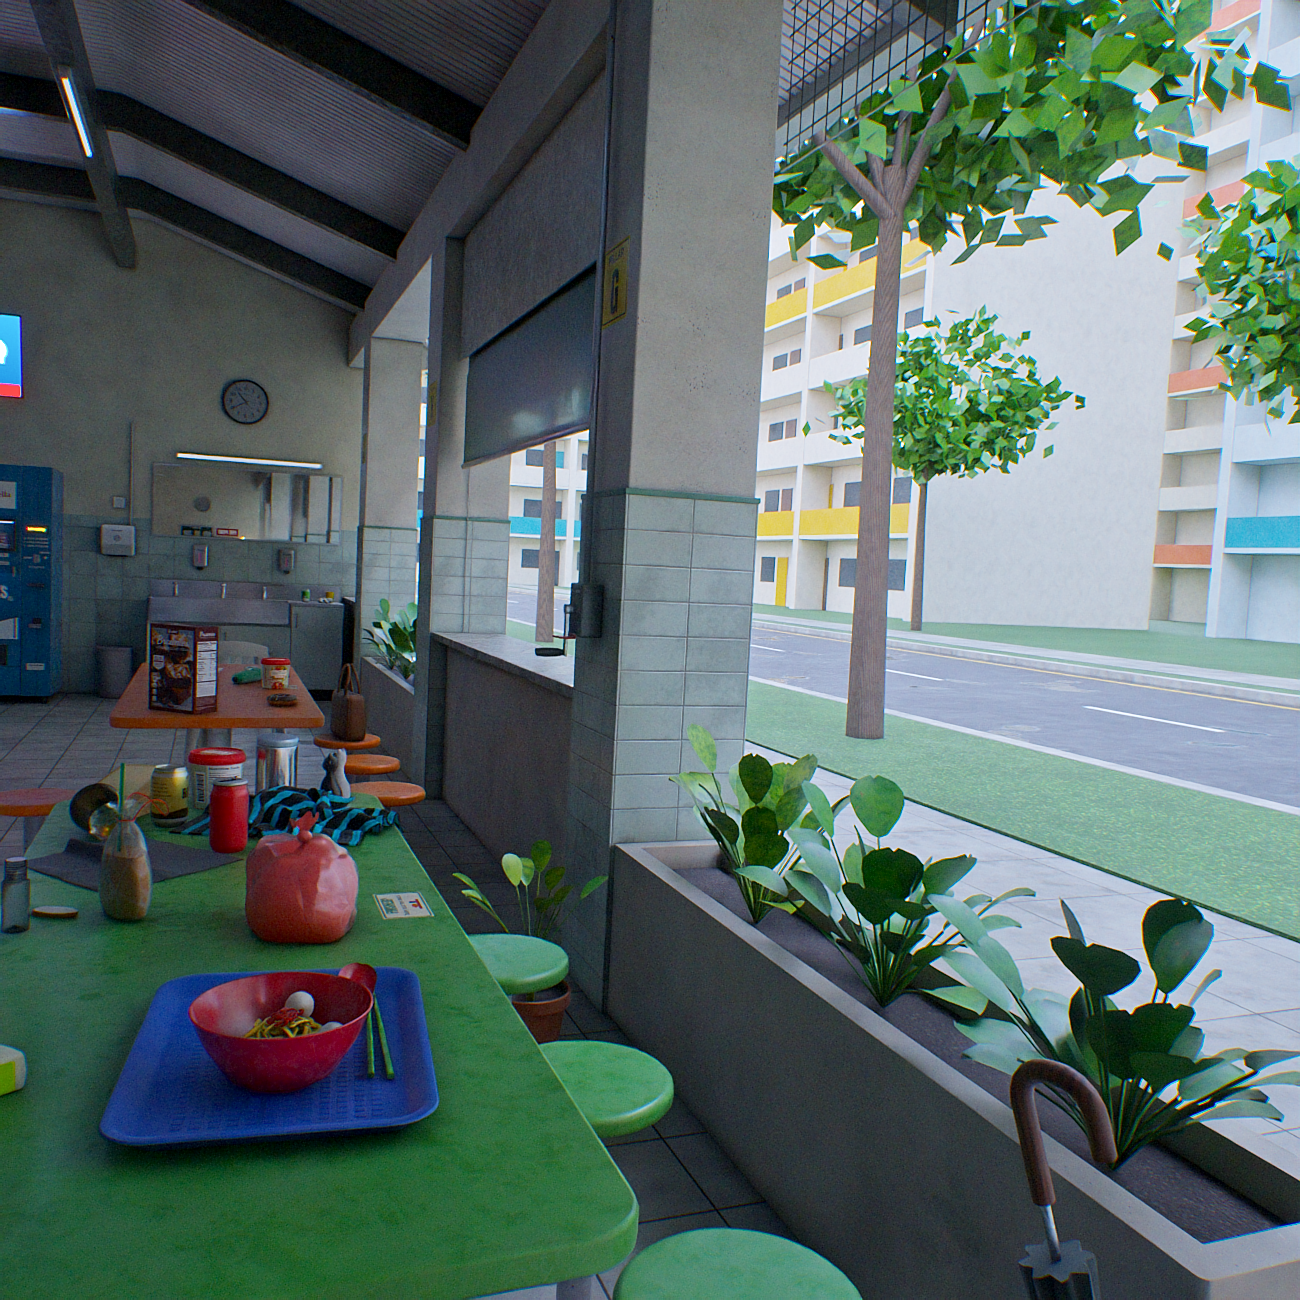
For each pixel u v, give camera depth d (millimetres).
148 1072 1143
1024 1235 1607
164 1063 1173
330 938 1576
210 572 9854
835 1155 2090
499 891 4456
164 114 6922
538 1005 2850
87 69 5852
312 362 10001
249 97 6198
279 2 4987
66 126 7412
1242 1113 1557
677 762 3307
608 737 3274
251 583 9971
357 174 6751
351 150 6420
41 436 9299
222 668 5014
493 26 4607
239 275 9726
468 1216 938
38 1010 1303
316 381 10027
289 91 5937
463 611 6065
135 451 9558
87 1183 957
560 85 3944
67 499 9408
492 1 4432
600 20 3510
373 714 8136
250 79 5970
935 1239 1801
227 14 4917
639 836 3285
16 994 1345
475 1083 1177
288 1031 1140
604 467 3384
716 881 3157
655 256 3155
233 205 8222
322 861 1599
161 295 9524
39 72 6574
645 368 3173
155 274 9494
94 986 1381
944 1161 1784
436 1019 1335
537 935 2869
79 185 8261
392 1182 983
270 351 9869
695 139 3166
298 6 5017
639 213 3146
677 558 3250
